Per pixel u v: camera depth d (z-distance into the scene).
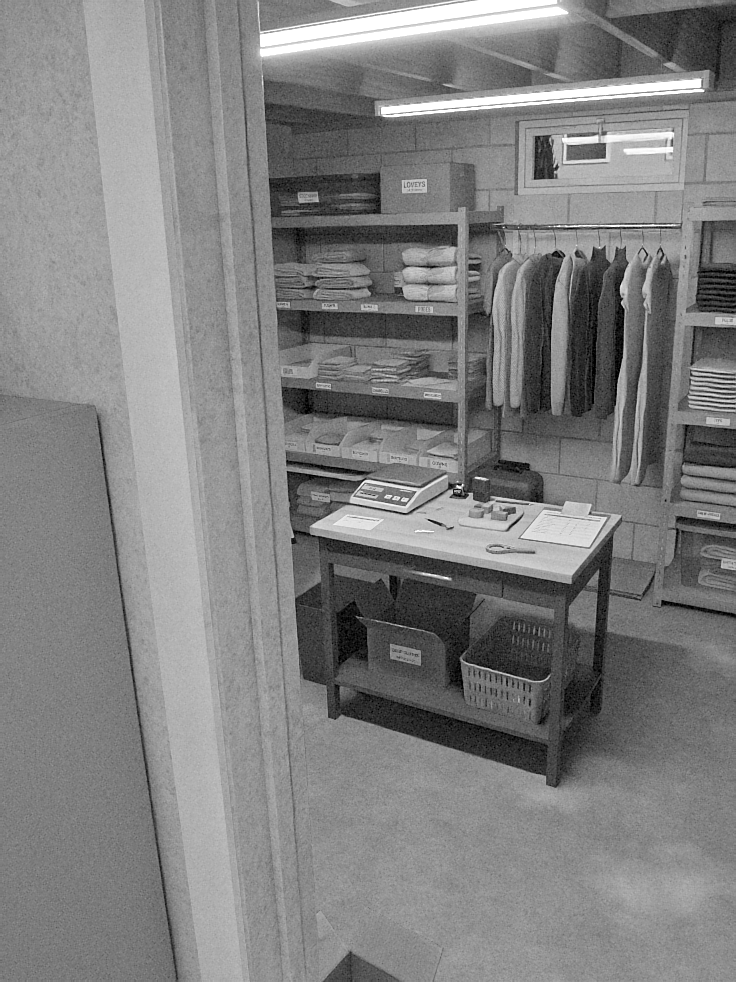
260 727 0.850
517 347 3.793
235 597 0.786
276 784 0.867
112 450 0.771
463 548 2.629
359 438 4.657
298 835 0.943
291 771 0.912
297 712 0.907
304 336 4.952
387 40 2.420
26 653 0.712
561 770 2.764
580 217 4.005
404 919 2.198
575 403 3.750
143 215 0.655
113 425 0.761
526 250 4.187
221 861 0.847
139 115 0.630
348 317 4.810
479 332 4.435
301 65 3.039
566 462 4.398
